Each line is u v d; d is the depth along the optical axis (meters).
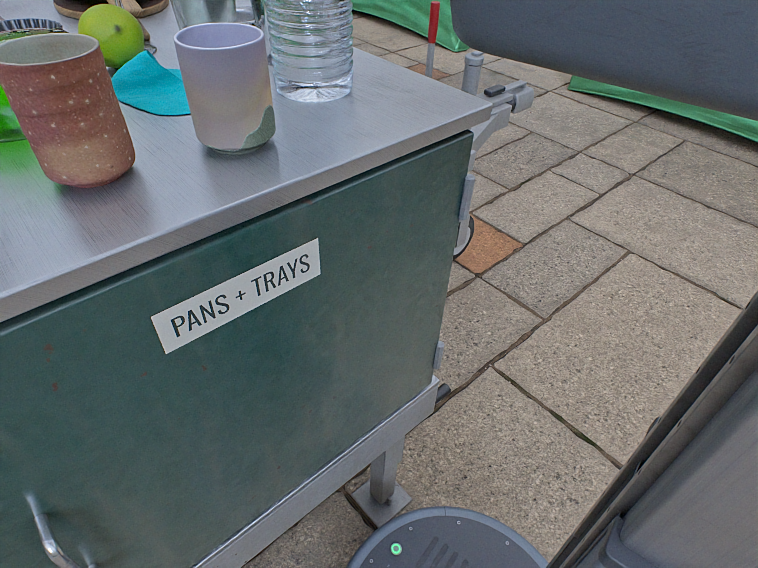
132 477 0.463
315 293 0.500
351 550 1.126
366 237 0.507
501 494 1.230
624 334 1.641
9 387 0.332
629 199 2.265
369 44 3.851
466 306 1.723
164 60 0.604
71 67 0.324
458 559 0.914
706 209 2.218
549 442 1.340
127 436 0.430
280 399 0.561
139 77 0.512
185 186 0.392
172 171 0.409
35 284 0.307
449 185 0.559
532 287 1.804
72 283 0.323
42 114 0.333
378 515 1.175
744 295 1.799
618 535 0.338
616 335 1.637
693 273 1.884
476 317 1.684
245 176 0.406
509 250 1.963
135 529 0.509
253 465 0.598
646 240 2.034
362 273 0.537
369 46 3.815
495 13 0.161
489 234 2.039
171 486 0.511
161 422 0.450
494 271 1.866
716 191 2.335
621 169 2.480
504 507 1.207
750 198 2.296
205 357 0.443
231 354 0.464
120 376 0.390
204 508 0.576
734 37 0.125
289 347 0.519
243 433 0.547
